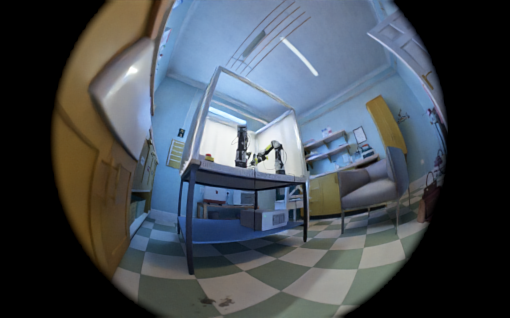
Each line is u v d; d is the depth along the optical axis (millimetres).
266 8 1130
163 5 121
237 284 307
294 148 1475
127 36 107
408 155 834
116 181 207
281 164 1153
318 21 1162
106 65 95
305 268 398
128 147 322
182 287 191
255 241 1052
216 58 2022
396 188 362
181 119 2078
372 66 1519
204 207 1409
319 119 2998
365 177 947
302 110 3352
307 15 1119
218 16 1248
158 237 661
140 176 632
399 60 685
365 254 255
